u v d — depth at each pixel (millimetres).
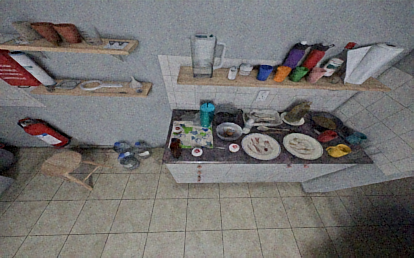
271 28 724
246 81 807
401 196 1689
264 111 1243
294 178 1492
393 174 926
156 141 1790
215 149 986
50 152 1814
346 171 1194
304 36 760
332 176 1318
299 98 1170
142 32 728
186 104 1206
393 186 1769
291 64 816
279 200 1581
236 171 1203
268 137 1061
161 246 1263
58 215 1373
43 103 1161
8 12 647
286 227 1413
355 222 1477
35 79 920
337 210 1545
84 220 1358
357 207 1578
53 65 875
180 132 1053
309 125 1203
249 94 1120
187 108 1251
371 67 768
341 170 1236
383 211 1565
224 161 928
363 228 1445
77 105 1190
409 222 1506
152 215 1417
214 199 1549
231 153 971
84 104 1181
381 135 971
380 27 730
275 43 788
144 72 930
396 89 902
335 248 1323
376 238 1394
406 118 855
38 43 655
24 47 630
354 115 1144
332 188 1415
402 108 873
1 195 1453
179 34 739
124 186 1587
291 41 781
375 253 1315
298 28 726
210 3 634
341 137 1052
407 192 1727
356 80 841
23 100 1127
